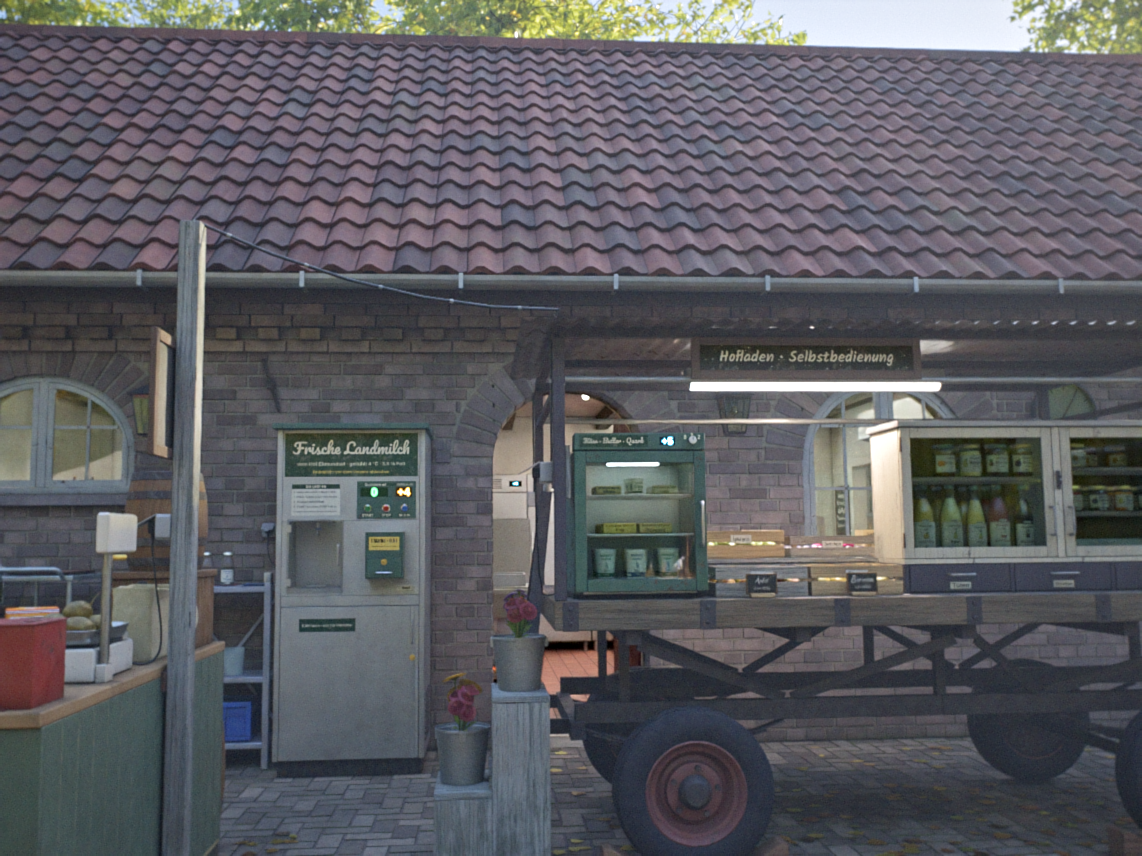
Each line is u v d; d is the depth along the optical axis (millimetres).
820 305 6449
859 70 10051
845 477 6770
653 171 7697
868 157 8110
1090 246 6976
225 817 4868
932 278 6485
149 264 6094
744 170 7749
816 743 6485
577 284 6213
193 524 3468
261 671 6208
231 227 6563
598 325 4062
